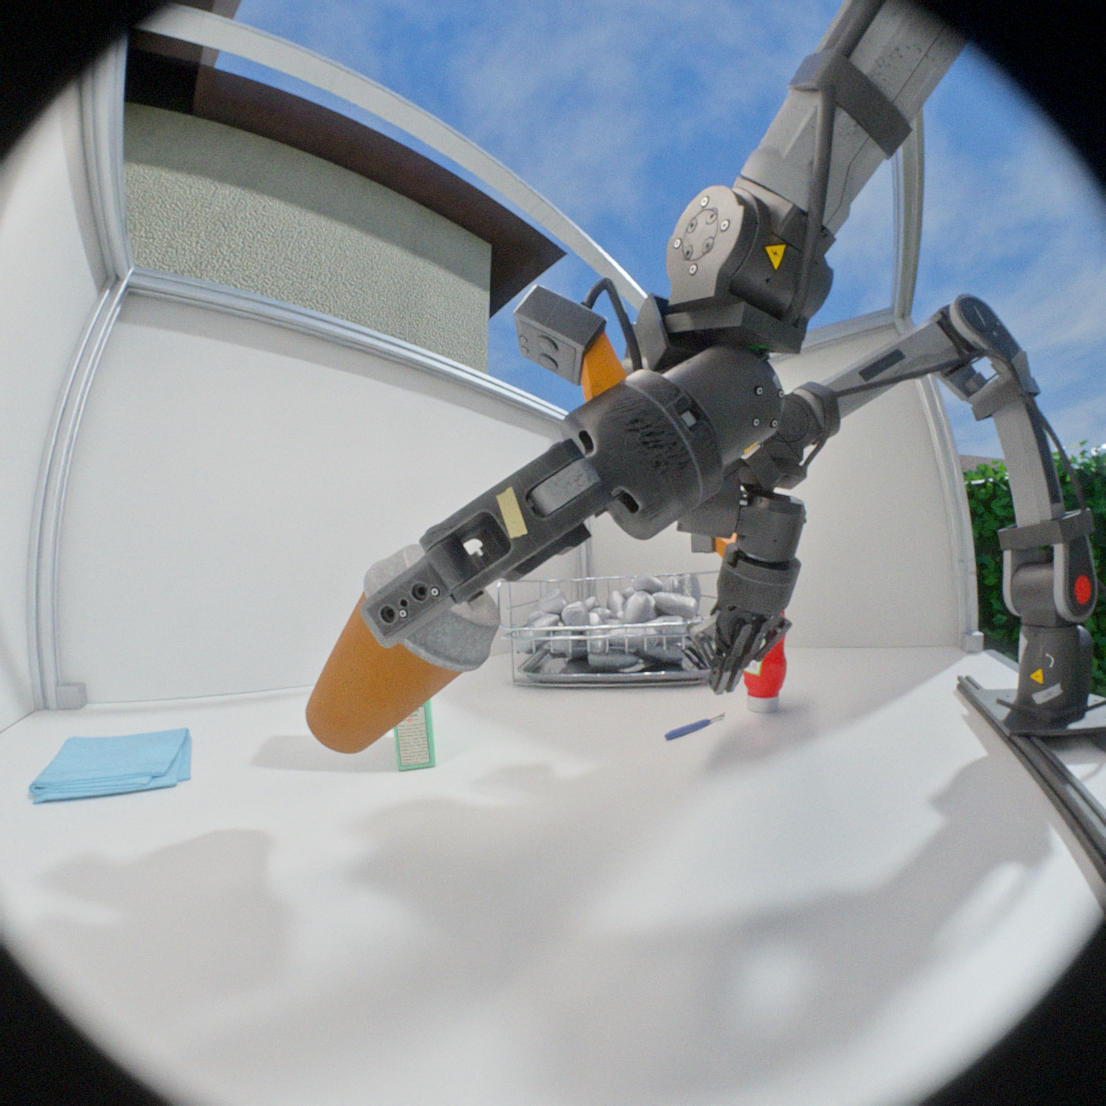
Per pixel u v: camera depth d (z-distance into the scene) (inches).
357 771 11.61
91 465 12.77
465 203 39.18
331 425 25.62
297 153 24.32
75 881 2.52
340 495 26.02
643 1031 2.72
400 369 30.43
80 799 4.98
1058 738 4.83
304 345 23.77
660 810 9.18
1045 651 5.91
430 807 9.72
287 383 22.91
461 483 34.80
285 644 21.95
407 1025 2.77
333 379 25.72
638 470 5.21
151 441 15.78
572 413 5.91
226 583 19.41
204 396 18.34
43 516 9.94
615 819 8.99
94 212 6.50
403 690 5.94
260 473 21.52
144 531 15.52
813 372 27.36
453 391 34.82
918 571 21.26
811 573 28.09
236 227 21.54
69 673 10.91
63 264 6.33
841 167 2.83
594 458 5.22
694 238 4.99
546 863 7.27
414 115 9.92
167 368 16.14
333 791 9.98
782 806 8.13
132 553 14.87
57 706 9.40
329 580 24.90
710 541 13.94
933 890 3.33
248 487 20.87
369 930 4.71
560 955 4.47
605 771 11.99
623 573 43.26
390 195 34.25
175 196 16.08
